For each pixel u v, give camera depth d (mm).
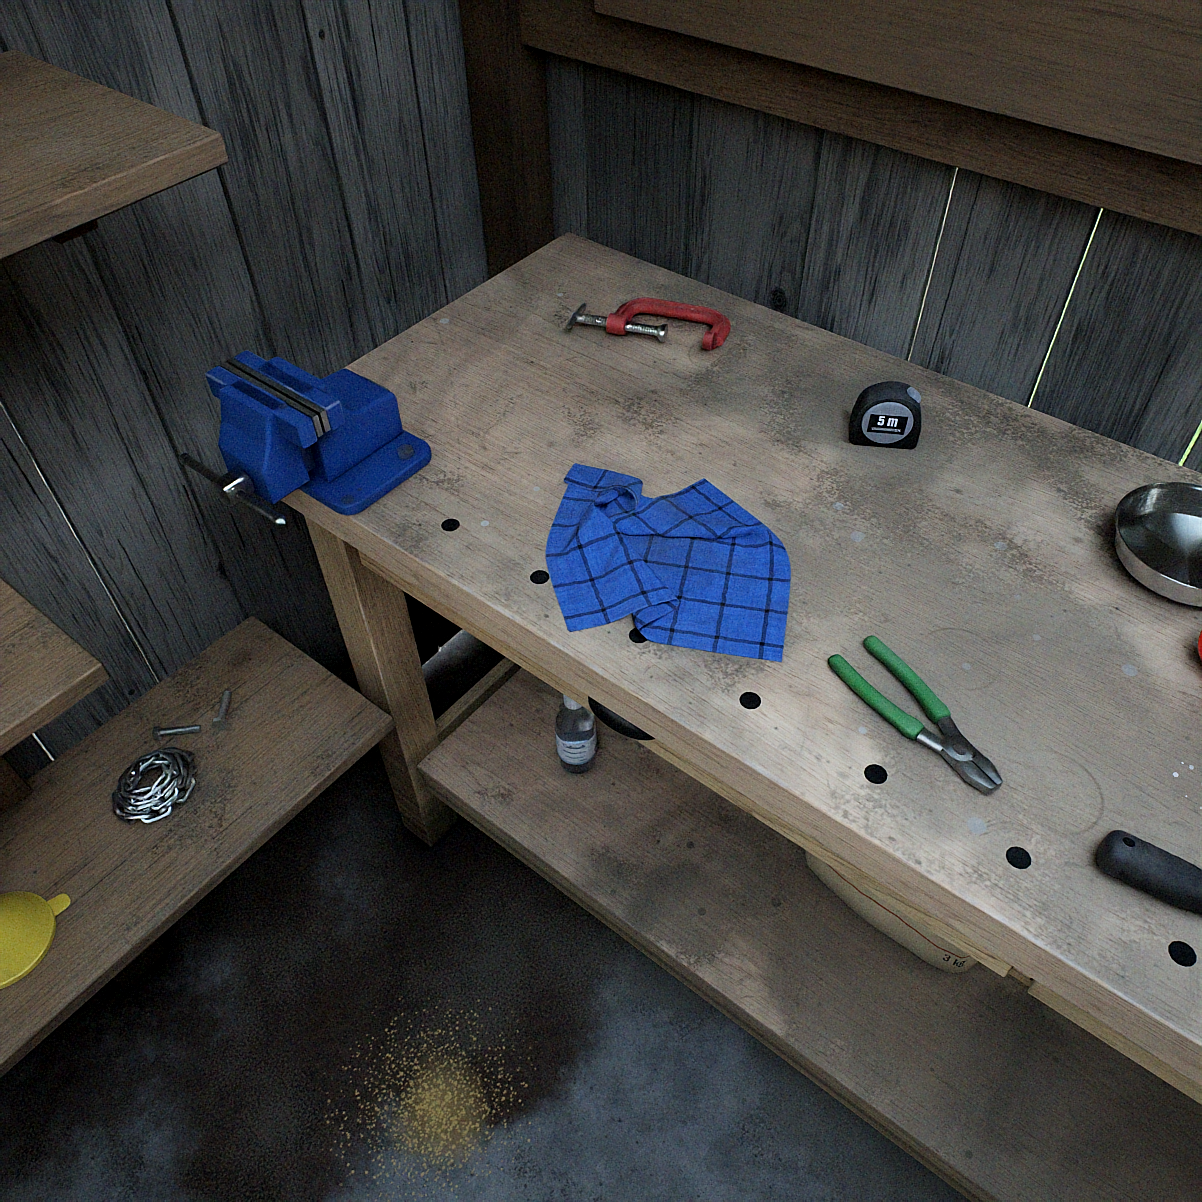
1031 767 800
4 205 674
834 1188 1371
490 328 1246
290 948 1612
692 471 1054
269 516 942
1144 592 927
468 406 1136
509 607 925
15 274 1021
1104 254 1057
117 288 1115
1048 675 863
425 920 1641
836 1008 1295
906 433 1053
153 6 1009
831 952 1345
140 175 717
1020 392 1215
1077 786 788
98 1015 1544
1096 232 1049
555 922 1636
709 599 927
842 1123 1426
